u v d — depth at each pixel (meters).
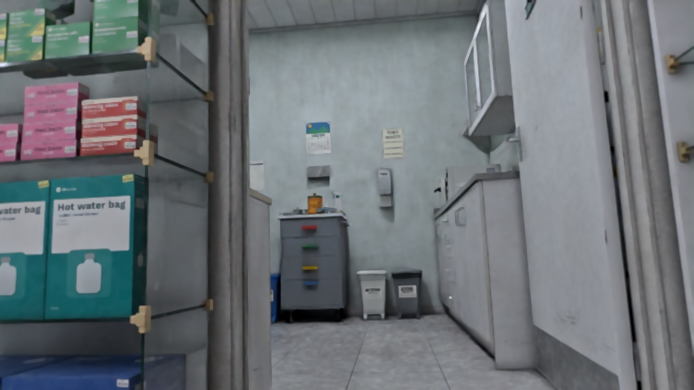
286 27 4.775
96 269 0.853
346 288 4.307
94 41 0.913
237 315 1.144
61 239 0.869
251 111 4.719
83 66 0.964
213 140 1.187
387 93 4.604
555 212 1.636
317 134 4.617
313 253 3.991
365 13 4.577
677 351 1.019
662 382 1.047
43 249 0.878
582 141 1.326
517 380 1.914
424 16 4.645
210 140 1.188
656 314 1.058
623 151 1.150
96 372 0.870
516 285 2.157
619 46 1.164
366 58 4.671
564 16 1.419
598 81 1.249
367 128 4.578
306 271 3.977
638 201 1.111
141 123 0.898
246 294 1.196
